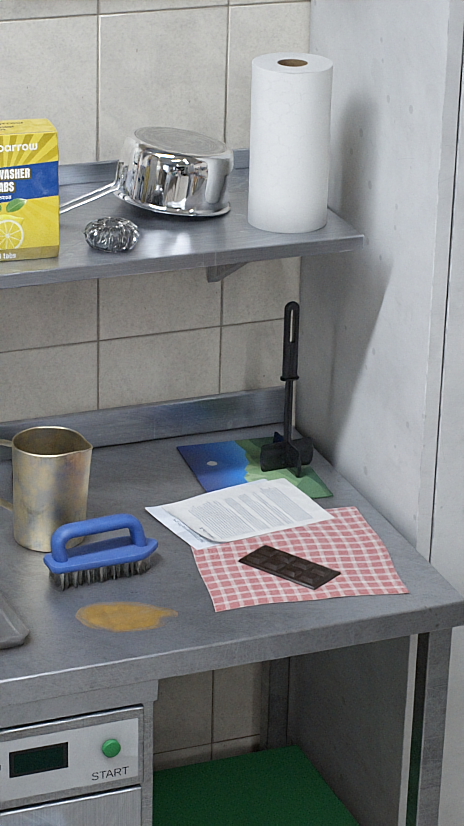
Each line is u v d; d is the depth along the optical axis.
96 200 3.193
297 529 3.196
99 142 3.263
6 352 3.339
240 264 3.293
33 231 2.941
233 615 2.957
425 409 3.106
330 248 3.071
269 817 3.310
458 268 3.037
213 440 3.475
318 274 3.401
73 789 2.900
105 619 2.936
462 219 3.009
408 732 3.319
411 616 2.987
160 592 3.011
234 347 3.481
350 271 3.285
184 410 3.470
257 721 3.778
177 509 3.244
